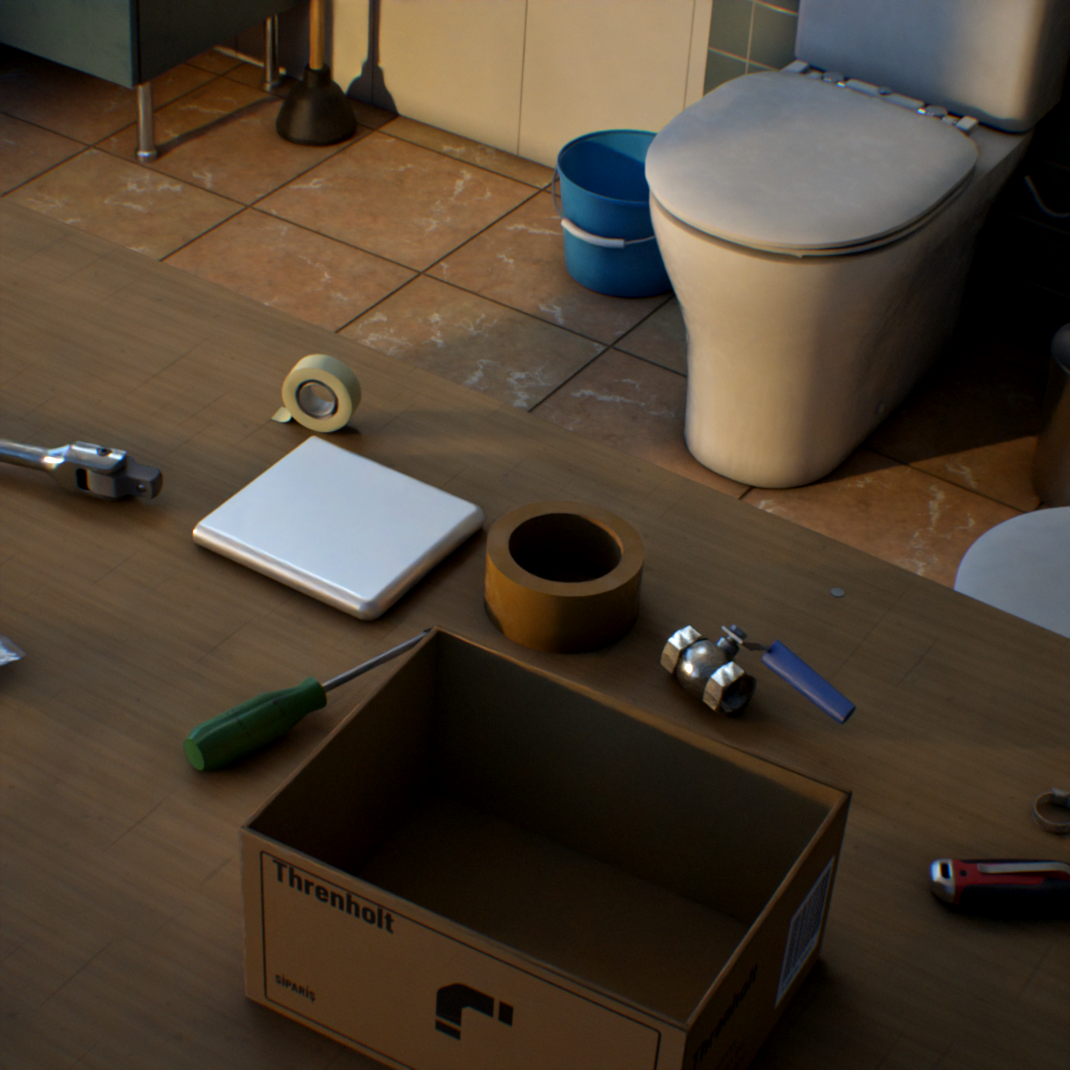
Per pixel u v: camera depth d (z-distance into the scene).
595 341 3.410
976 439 3.263
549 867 1.366
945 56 3.109
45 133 3.834
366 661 1.510
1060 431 3.063
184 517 1.621
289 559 1.560
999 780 1.453
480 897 1.343
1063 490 3.102
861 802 1.431
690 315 3.001
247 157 3.799
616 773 1.326
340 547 1.574
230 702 1.471
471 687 1.348
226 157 3.795
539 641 1.525
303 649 1.516
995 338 3.483
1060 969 1.326
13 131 3.835
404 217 3.667
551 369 3.341
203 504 1.634
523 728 1.345
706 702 1.476
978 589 2.006
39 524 1.605
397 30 3.857
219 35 3.758
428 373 1.783
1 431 1.691
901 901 1.364
